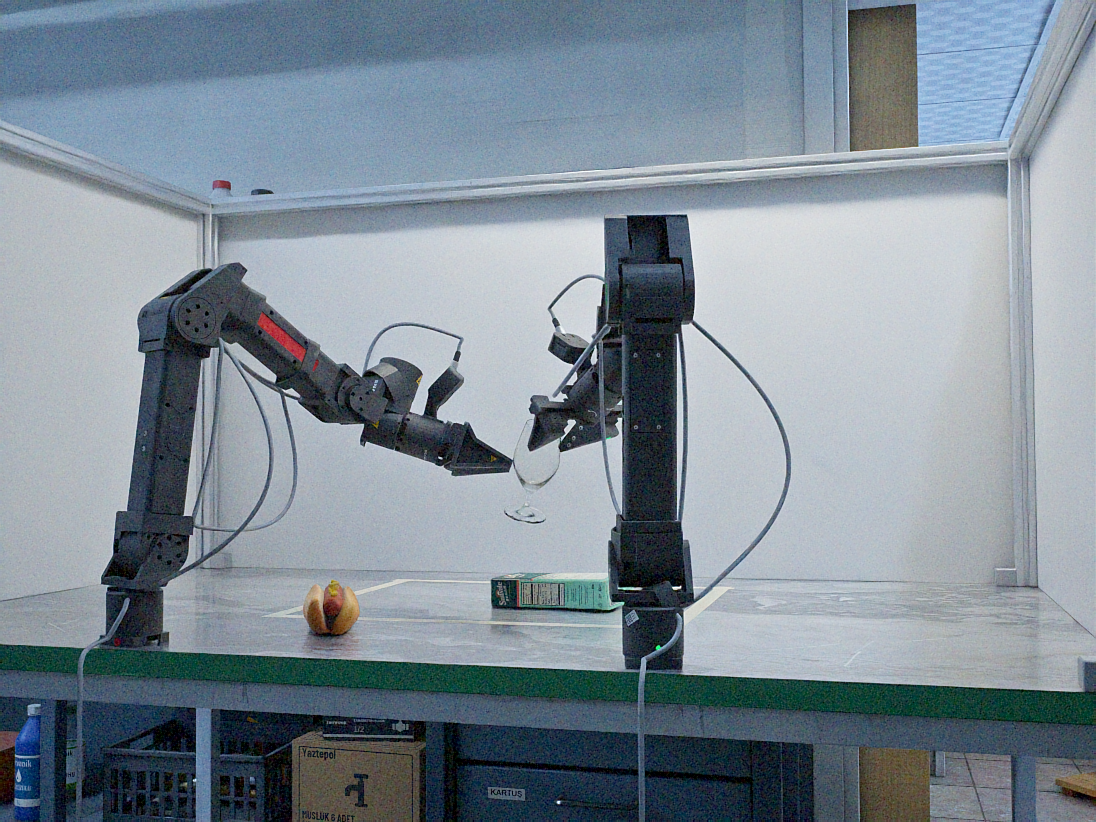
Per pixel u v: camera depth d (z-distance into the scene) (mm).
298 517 2163
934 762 3704
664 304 1141
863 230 1908
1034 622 1426
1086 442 1342
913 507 1874
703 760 2195
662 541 1152
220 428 2212
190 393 1349
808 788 2678
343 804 2485
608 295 1145
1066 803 3384
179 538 1329
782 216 1944
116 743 2631
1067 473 1485
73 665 1287
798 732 1087
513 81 2912
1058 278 1535
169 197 2071
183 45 3154
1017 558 1803
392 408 1568
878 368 1895
